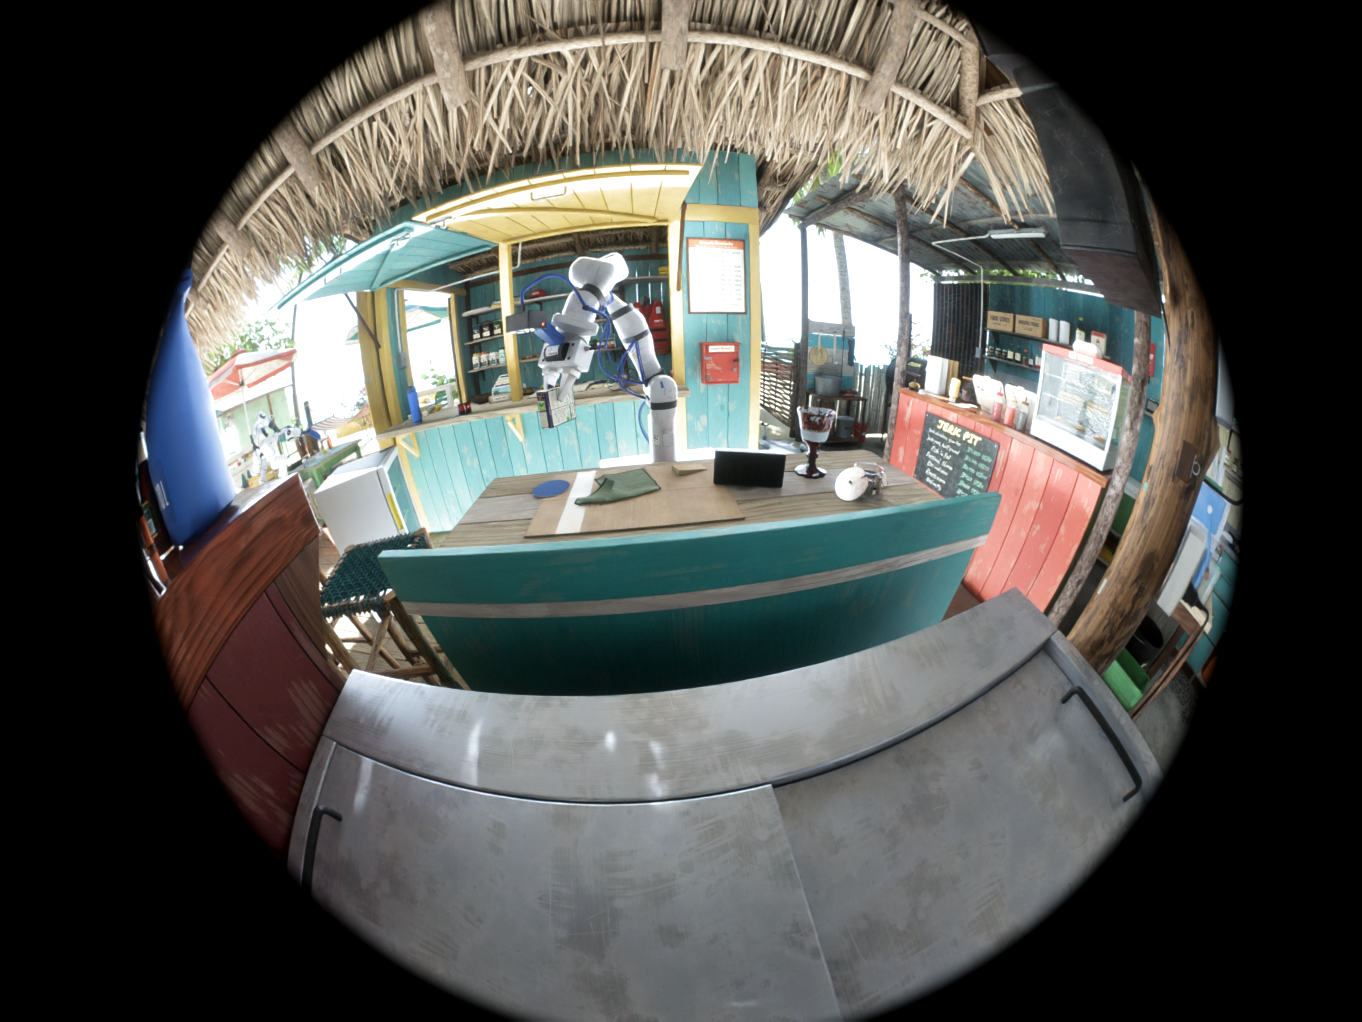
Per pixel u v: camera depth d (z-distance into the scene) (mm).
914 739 267
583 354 604
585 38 271
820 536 459
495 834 171
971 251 2162
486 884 118
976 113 359
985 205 1249
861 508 665
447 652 487
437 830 152
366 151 321
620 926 109
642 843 189
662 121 700
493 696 319
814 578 494
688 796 235
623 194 997
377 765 187
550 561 416
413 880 86
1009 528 1239
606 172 746
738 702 329
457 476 2085
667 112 630
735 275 1781
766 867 163
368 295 1354
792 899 129
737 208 1590
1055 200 121
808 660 614
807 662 617
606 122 633
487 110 420
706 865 169
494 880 125
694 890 147
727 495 726
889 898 110
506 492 782
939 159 612
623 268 823
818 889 142
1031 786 143
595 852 176
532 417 2009
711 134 723
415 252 1016
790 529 445
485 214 842
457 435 1962
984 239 1765
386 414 1786
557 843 178
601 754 271
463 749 247
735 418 2207
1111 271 110
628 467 897
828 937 89
